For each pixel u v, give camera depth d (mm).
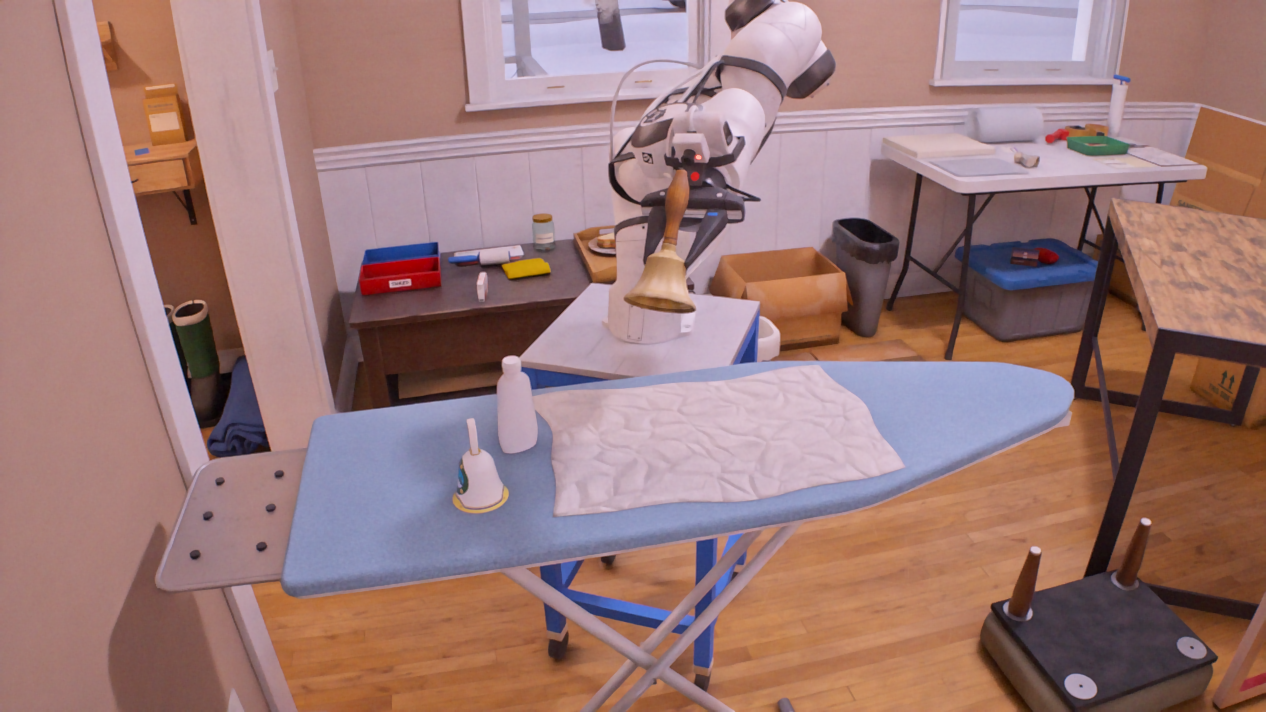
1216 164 3525
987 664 1844
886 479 1053
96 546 938
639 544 975
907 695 1780
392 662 1903
